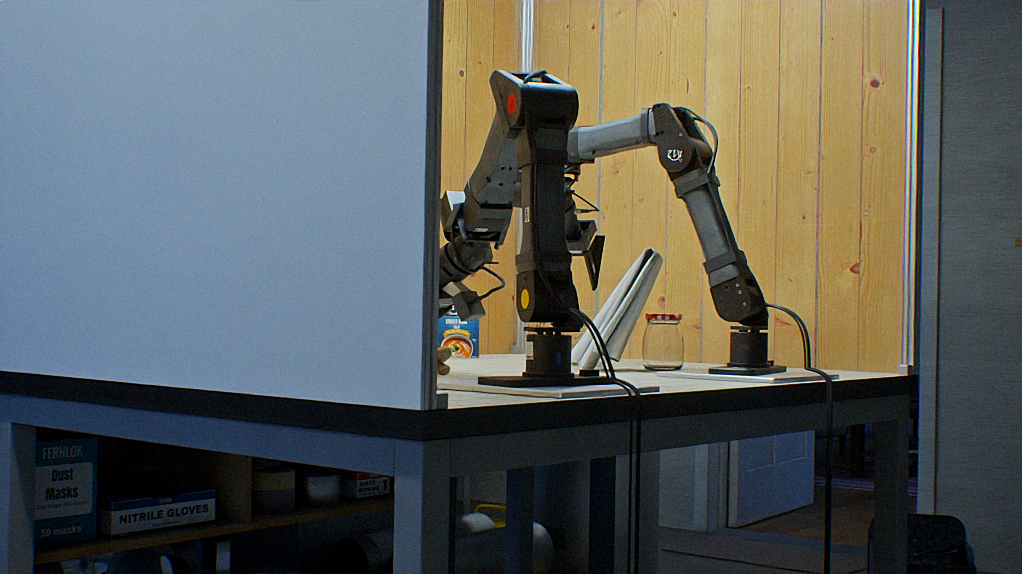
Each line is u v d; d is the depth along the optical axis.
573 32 2.935
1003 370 4.960
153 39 1.781
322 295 1.557
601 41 2.885
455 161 2.847
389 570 3.314
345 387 1.529
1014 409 4.933
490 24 2.927
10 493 2.031
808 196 2.561
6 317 2.010
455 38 2.843
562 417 1.639
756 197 2.634
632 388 1.715
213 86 1.696
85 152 1.881
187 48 1.732
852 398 2.222
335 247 1.544
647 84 2.806
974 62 5.046
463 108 2.864
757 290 2.193
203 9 1.712
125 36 1.823
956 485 5.061
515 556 2.945
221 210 1.681
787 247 2.588
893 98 2.454
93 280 1.862
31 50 1.978
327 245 1.553
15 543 2.037
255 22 1.644
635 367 2.482
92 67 1.873
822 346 2.537
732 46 2.675
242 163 1.656
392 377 1.480
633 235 2.822
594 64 2.896
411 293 1.464
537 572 3.570
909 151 2.412
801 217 2.570
